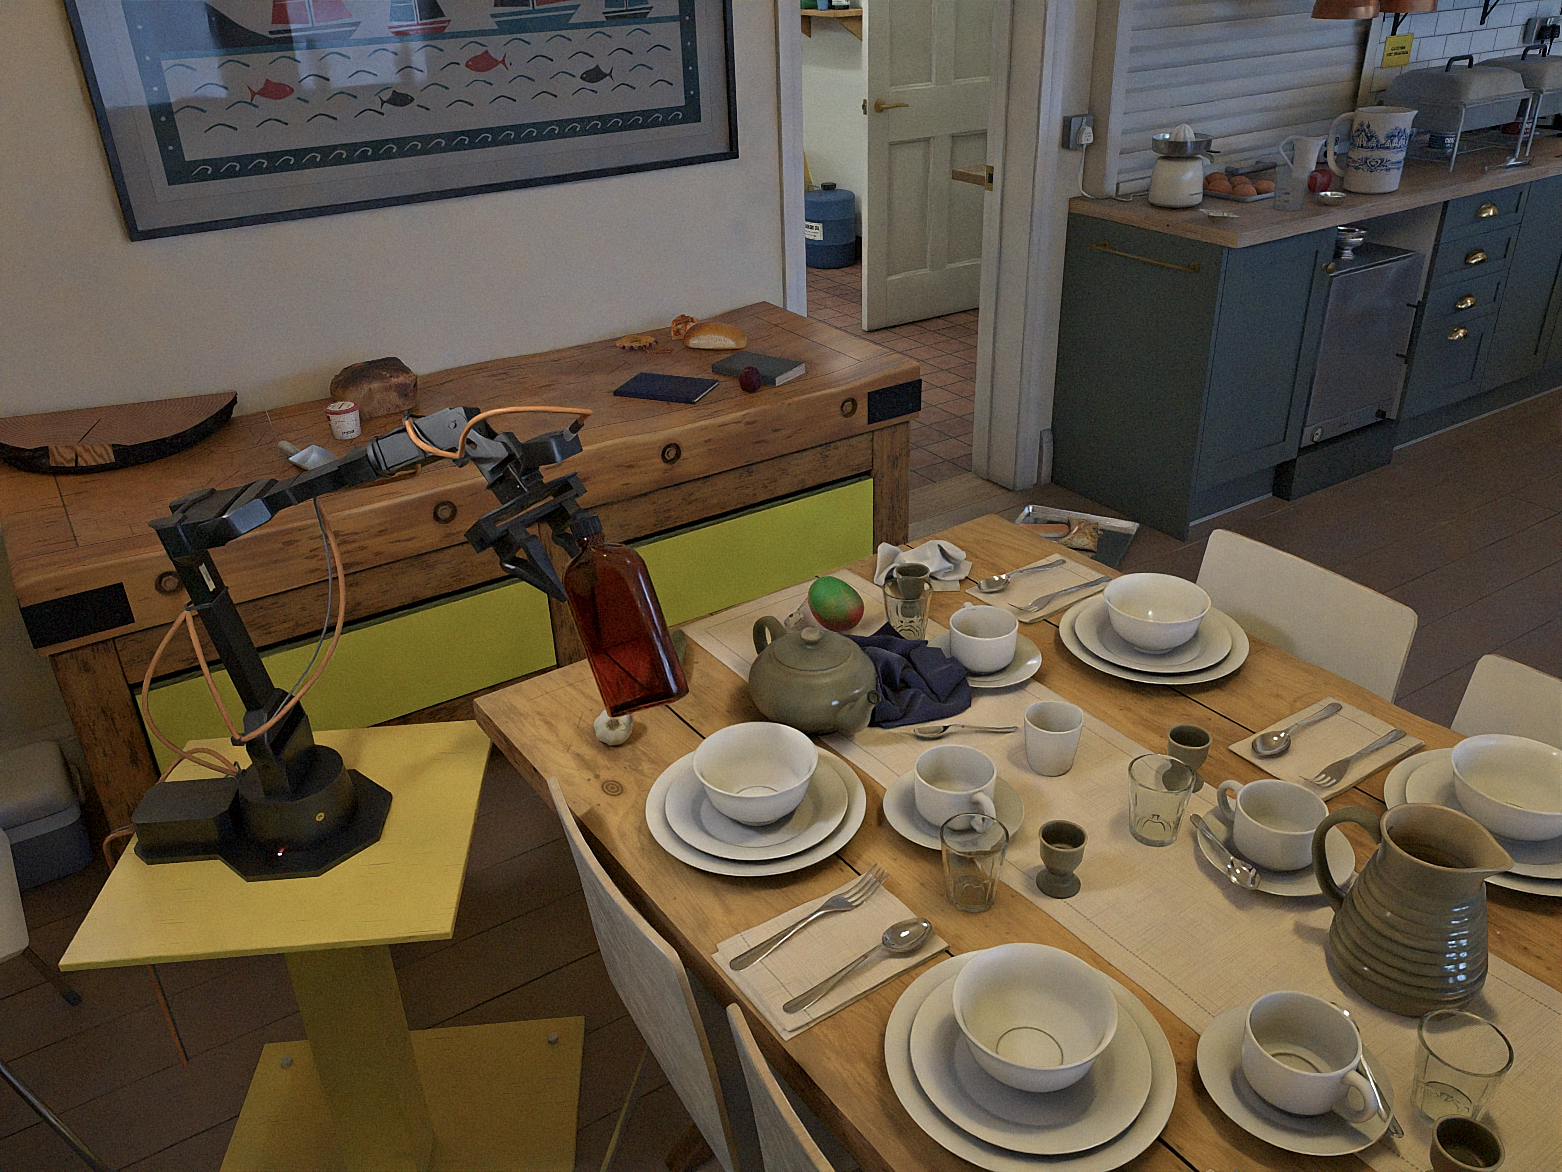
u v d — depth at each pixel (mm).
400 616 2329
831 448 2743
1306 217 3373
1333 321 3698
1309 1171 1021
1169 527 3728
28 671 2627
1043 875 1325
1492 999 1173
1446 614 3283
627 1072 2057
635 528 2544
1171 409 3593
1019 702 1634
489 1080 2037
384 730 1767
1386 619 1693
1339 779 1459
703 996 1620
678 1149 1896
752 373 2619
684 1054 1270
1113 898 1306
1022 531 2083
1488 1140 973
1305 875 1317
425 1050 2095
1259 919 1273
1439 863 1185
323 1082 1732
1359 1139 1024
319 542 2177
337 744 1740
